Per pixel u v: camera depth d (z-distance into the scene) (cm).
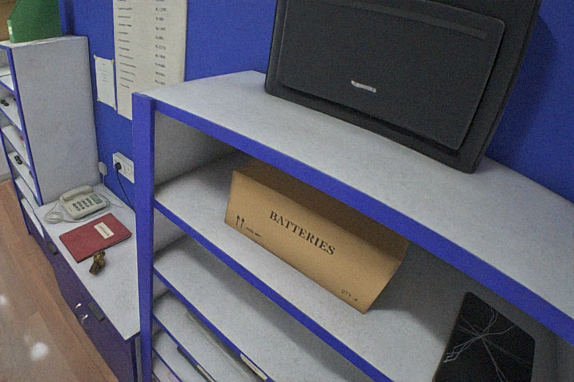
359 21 36.9
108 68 132.6
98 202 162.7
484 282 20.1
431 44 30.1
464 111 29.5
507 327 32.6
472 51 26.1
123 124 139.5
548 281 16.6
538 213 25.1
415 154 37.4
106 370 171.6
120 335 104.3
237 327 63.4
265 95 56.4
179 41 91.6
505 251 20.5
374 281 37.4
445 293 41.5
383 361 33.8
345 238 39.4
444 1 27.3
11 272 233.8
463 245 21.8
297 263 48.0
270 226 50.1
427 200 27.9
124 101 130.6
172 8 88.2
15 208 303.7
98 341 159.1
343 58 41.2
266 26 67.1
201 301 69.5
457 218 25.1
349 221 40.6
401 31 32.7
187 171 75.0
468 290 41.1
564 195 27.9
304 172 34.4
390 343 35.8
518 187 30.4
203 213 61.6
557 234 21.5
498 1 21.8
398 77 35.5
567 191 27.3
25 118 137.7
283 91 53.8
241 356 58.9
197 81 63.6
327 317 40.7
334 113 47.2
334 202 44.4
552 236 21.4
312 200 44.9
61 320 199.9
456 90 29.5
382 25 34.5
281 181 49.4
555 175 28.7
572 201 26.8
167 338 106.5
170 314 90.9
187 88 58.8
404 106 36.2
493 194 28.8
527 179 32.4
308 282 46.4
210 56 84.9
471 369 29.1
